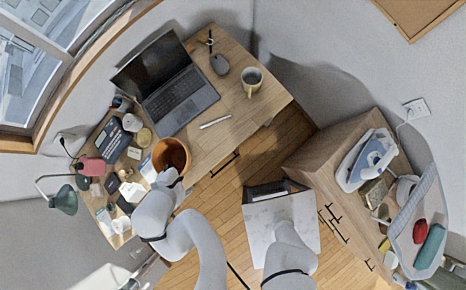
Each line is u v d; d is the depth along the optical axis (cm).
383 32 37.0
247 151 140.9
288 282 35.9
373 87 58.6
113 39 46.1
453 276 27.2
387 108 58.2
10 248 24.2
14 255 24.5
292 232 64.3
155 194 37.9
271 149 140.3
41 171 55.3
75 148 71.4
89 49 45.3
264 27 93.4
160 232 31.8
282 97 71.7
